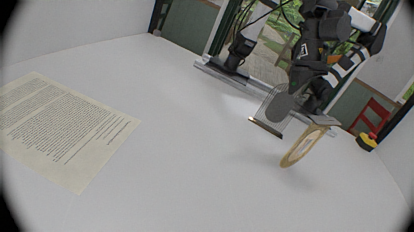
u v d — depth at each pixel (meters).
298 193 0.455
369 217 0.480
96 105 0.422
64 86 0.426
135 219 0.271
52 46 0.502
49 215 0.223
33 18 0.403
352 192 0.548
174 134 0.450
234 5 2.132
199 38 2.266
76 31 0.560
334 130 0.825
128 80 0.554
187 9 2.142
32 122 0.317
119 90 0.500
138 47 0.776
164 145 0.411
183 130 0.475
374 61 1.971
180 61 0.831
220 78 0.838
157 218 0.285
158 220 0.283
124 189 0.300
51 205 0.234
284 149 0.591
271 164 0.505
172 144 0.422
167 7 2.008
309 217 0.404
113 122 0.404
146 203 0.297
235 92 0.798
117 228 0.251
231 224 0.325
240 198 0.378
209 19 2.147
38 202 0.228
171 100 0.560
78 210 0.246
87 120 0.378
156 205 0.301
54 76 0.438
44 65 0.453
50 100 0.375
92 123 0.378
